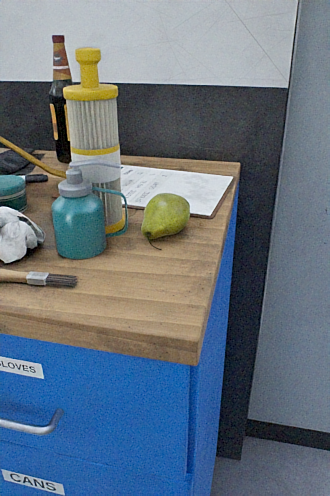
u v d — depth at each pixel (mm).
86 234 567
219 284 672
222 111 964
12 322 489
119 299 500
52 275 528
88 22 940
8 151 1049
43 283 523
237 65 911
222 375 1255
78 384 527
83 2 923
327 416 1461
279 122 946
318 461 1501
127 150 1060
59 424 576
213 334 655
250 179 1022
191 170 934
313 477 1446
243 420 1408
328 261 1192
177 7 885
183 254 597
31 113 1073
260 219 1064
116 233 608
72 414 559
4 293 512
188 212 636
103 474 608
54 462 623
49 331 481
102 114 573
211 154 1016
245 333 1239
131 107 1008
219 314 759
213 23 884
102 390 522
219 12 872
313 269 1214
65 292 514
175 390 492
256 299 1176
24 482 671
